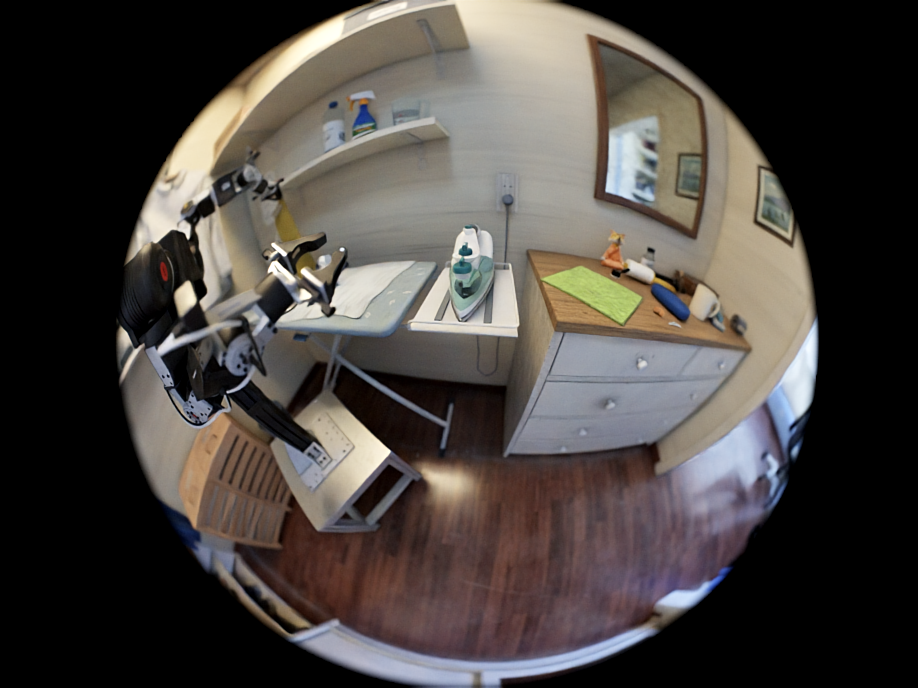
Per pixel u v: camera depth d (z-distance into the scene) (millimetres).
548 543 542
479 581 424
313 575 277
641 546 350
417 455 942
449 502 751
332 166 433
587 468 809
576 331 329
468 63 189
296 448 401
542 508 691
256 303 135
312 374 1323
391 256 740
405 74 216
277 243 167
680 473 570
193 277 101
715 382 368
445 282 534
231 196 175
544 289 417
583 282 430
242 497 286
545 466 862
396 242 696
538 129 356
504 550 547
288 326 402
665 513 431
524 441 741
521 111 319
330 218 625
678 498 455
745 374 227
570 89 209
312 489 389
